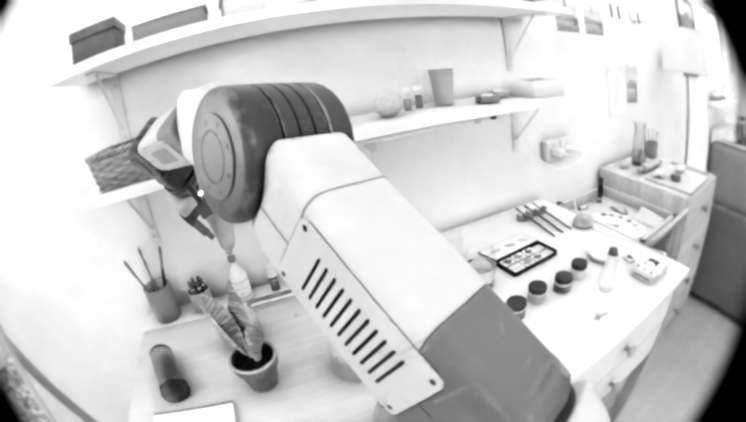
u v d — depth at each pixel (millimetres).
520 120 1169
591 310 678
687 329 1207
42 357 825
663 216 1037
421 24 958
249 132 211
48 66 640
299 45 874
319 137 241
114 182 631
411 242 204
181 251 926
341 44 908
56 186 742
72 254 807
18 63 590
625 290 699
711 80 1968
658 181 1107
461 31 1003
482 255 996
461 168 1142
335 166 225
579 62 1198
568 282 742
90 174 776
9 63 574
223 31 647
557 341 627
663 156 1652
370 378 192
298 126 236
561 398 147
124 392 975
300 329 815
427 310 172
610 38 1231
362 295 180
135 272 893
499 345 172
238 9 651
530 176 1257
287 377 670
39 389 838
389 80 980
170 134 325
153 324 868
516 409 143
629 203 1206
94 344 895
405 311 170
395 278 180
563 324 667
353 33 908
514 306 706
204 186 265
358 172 231
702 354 1012
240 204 229
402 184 1088
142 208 851
